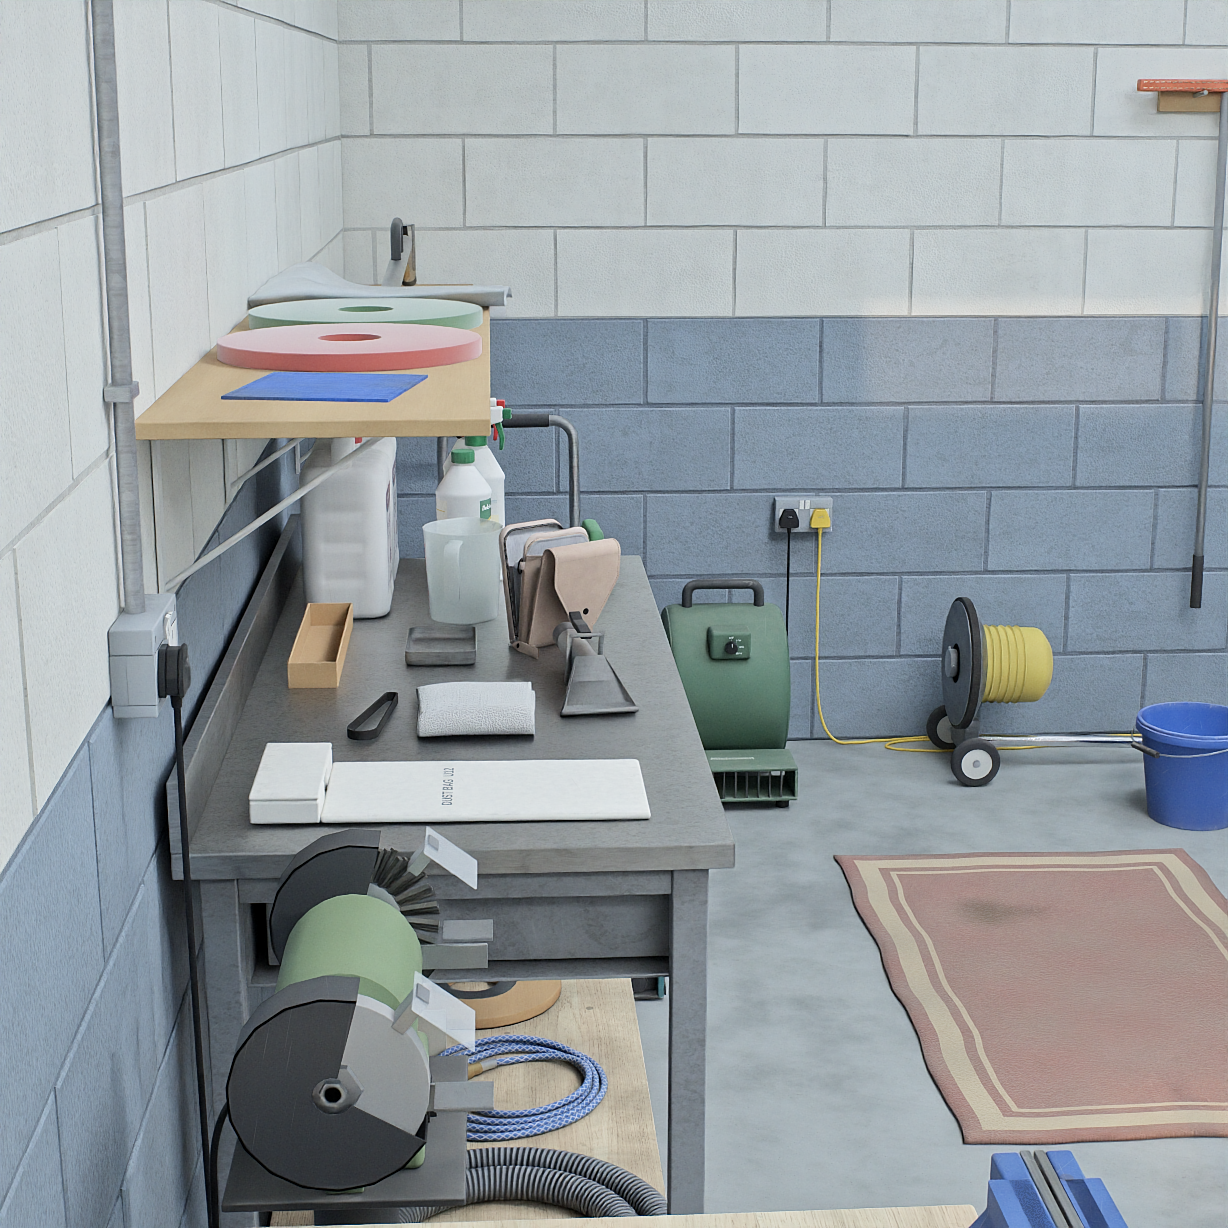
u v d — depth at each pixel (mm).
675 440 5227
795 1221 1448
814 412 5232
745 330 5169
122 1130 1927
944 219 5132
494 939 2286
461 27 4947
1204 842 4699
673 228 5098
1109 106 5087
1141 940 4141
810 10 4985
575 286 5115
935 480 5296
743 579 5076
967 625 5045
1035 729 5482
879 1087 3542
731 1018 3808
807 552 5323
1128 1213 3136
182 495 2374
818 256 5135
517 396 5174
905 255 5148
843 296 5163
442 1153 1739
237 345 2468
